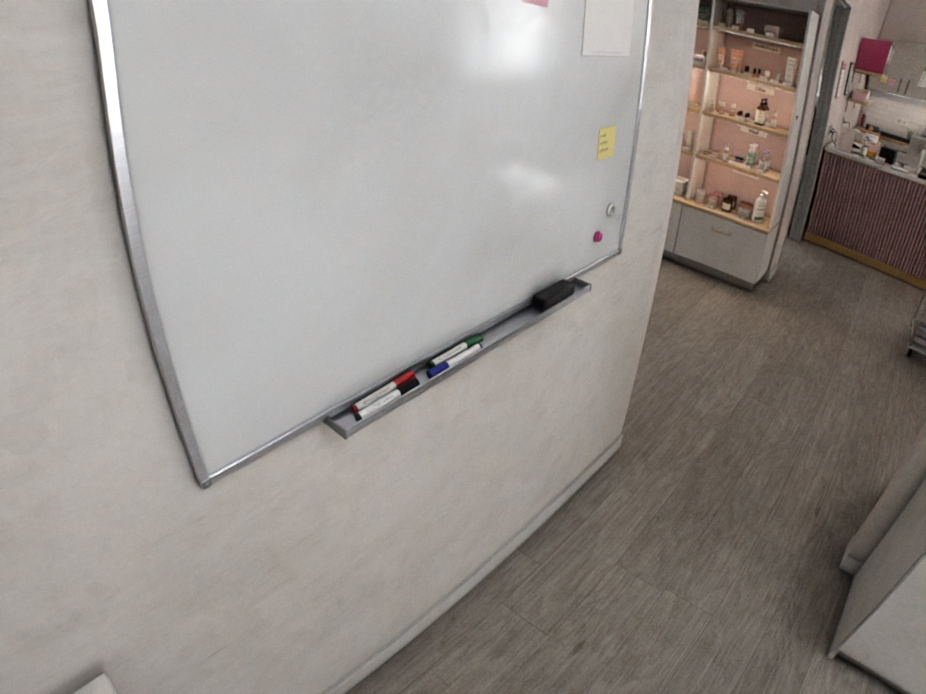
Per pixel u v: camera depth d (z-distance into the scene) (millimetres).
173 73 515
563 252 1290
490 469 1486
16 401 519
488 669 1477
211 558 854
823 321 3275
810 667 1396
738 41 3121
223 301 690
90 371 589
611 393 1969
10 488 540
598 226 1371
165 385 670
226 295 690
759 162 3235
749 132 3357
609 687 1417
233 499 849
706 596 1671
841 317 3337
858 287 3773
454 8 763
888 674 1265
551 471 1832
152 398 674
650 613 1631
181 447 737
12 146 426
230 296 696
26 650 618
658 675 1439
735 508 1998
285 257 738
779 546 1825
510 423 1465
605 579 1751
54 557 615
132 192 535
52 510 596
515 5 851
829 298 3567
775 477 2129
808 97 2981
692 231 3642
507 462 1548
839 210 4177
